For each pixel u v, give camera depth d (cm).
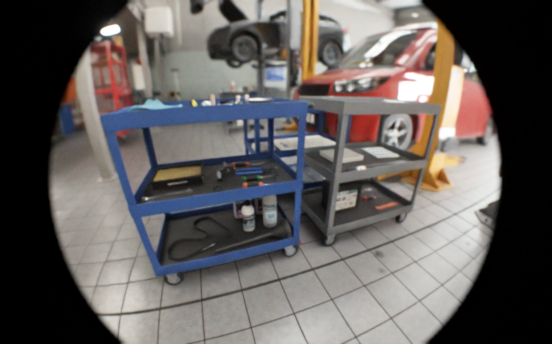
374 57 383.2
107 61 308.7
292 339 73.3
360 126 227.0
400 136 261.0
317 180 175.8
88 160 276.2
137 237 127.0
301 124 79.6
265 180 99.1
